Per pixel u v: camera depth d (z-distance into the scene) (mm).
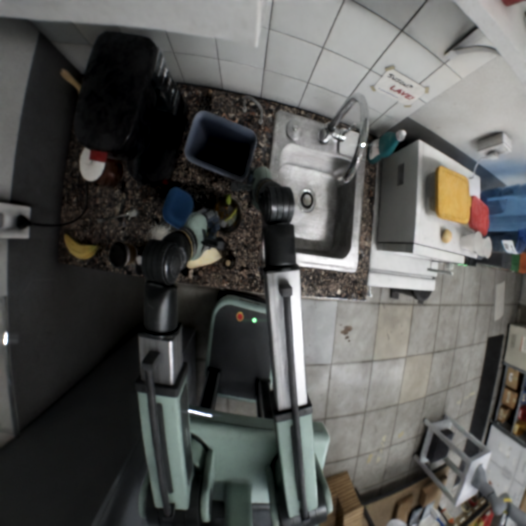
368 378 1990
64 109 464
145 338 314
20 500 231
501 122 584
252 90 702
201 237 454
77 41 384
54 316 501
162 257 318
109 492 347
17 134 323
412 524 2059
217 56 541
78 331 625
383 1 352
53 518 242
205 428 525
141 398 310
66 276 560
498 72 419
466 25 340
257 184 494
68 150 509
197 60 548
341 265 876
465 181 717
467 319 2484
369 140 900
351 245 888
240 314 1332
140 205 623
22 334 374
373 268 979
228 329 1318
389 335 2045
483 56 391
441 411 2423
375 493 2140
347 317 1882
